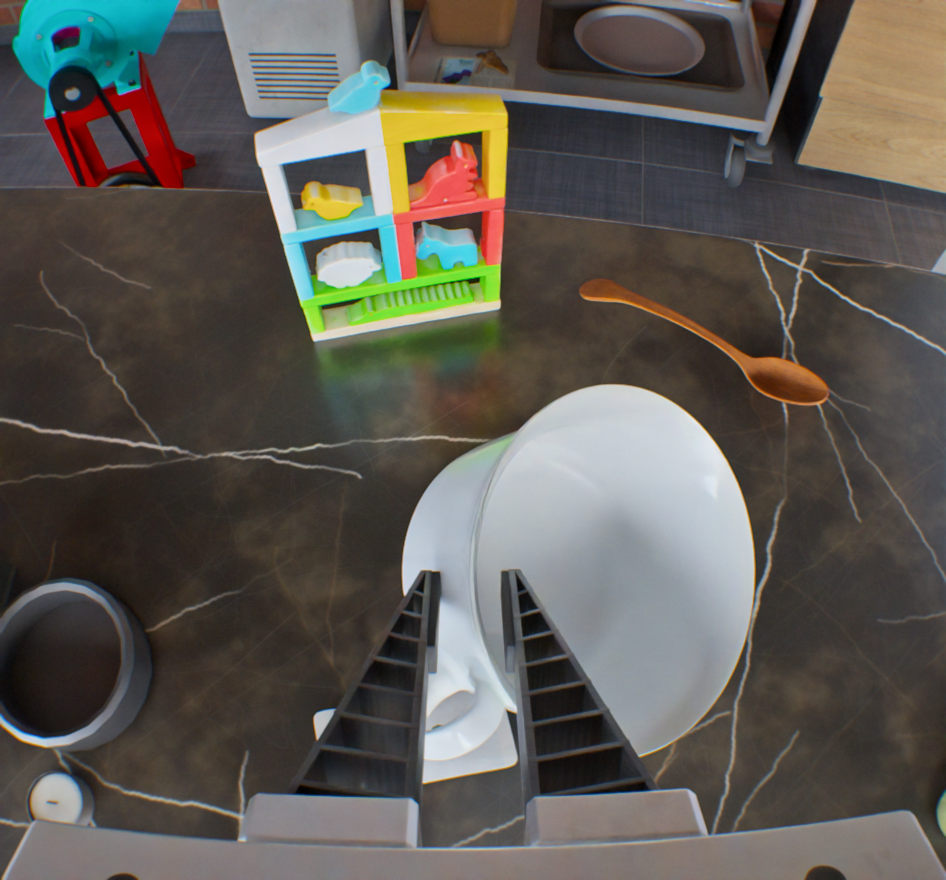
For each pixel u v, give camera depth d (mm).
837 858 94
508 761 417
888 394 541
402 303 549
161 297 582
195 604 464
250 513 494
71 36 1225
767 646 452
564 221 619
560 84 1551
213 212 627
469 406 534
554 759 131
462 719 176
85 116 1373
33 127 1827
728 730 428
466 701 433
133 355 555
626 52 1607
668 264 598
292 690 439
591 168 1705
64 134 1249
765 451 517
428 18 1682
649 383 543
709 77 1572
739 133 1600
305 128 399
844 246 1605
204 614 461
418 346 558
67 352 557
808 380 532
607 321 570
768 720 430
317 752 132
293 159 407
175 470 509
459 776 417
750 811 404
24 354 557
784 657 448
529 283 587
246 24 1532
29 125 1833
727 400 537
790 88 1712
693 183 1687
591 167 1706
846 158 1630
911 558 478
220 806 405
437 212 471
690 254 604
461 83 1550
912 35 1316
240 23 1530
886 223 1646
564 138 1756
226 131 1780
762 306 579
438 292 558
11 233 623
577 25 1632
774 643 453
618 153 1732
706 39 1650
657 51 1613
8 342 563
